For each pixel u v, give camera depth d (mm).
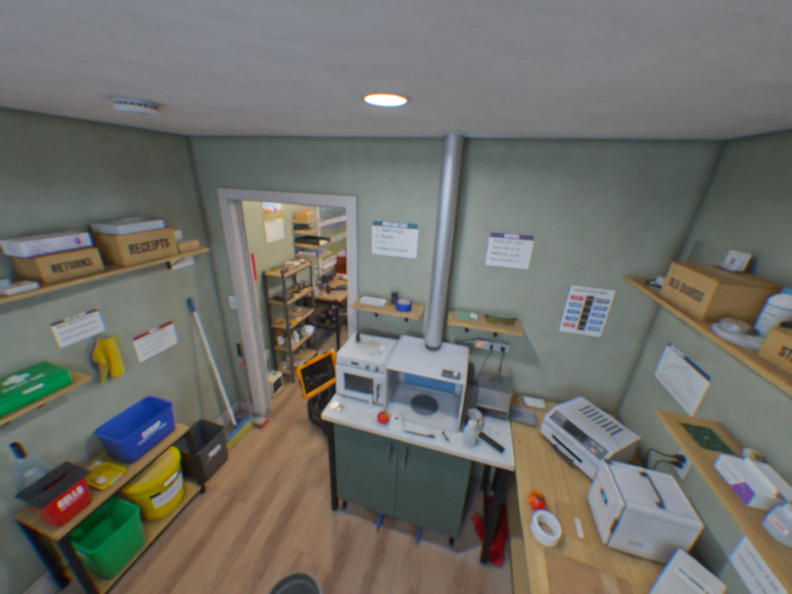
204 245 2224
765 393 959
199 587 1636
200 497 2084
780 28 391
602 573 1051
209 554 1778
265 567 1731
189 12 415
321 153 1778
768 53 463
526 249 1632
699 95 682
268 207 2838
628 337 1639
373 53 527
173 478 1864
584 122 1030
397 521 1991
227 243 2189
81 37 513
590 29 414
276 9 398
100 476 1582
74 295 1526
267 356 3101
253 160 1920
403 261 1863
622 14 375
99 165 1554
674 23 390
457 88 708
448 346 1820
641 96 709
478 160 1555
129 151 1676
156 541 1829
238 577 1683
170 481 1844
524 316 1764
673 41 438
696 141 1292
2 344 1309
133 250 1565
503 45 474
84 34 501
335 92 789
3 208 1260
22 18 454
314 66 604
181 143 1955
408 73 621
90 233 1525
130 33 489
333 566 1748
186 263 2099
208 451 2145
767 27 390
